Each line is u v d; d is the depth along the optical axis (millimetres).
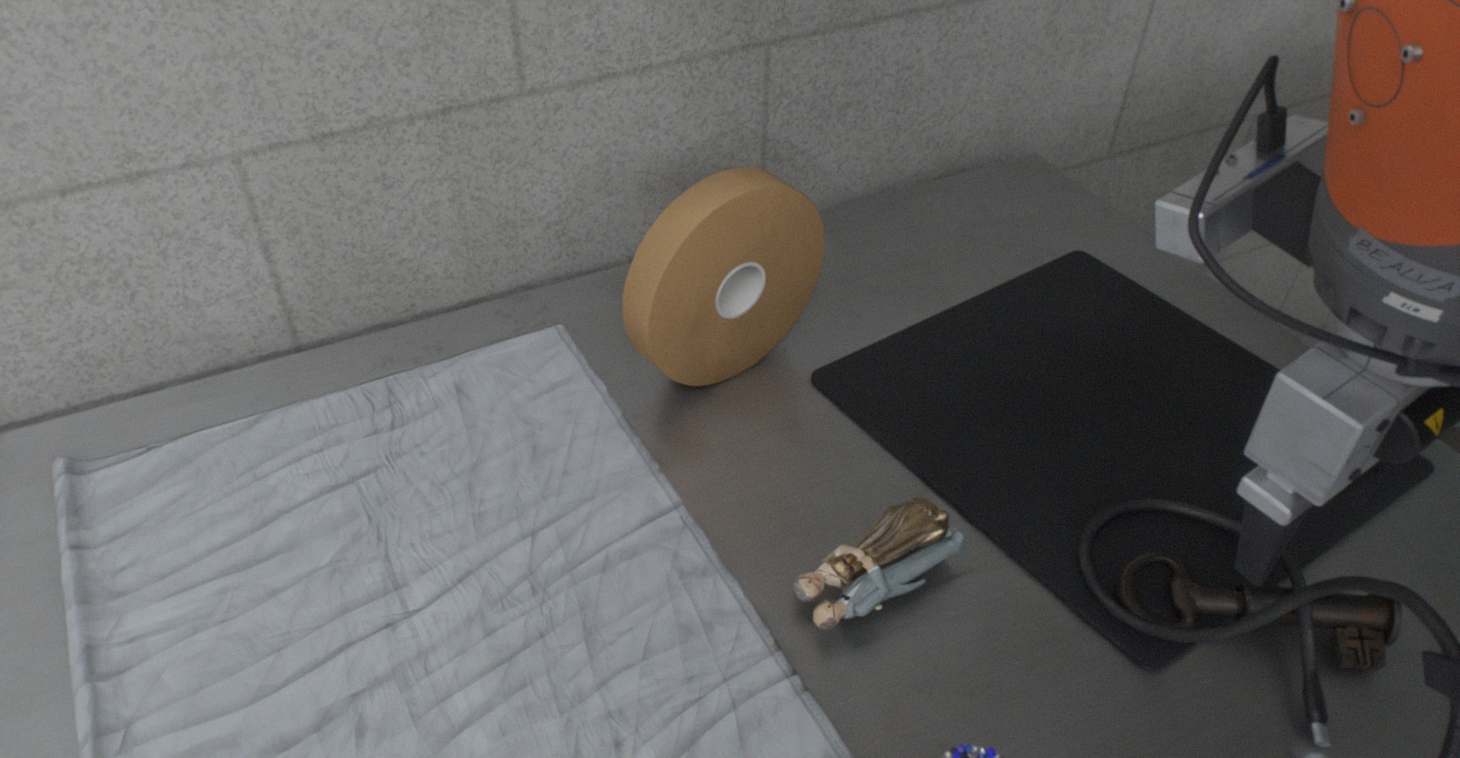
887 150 991
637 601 651
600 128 847
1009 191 992
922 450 744
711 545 683
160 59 680
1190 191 471
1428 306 384
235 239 775
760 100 896
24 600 657
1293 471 469
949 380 797
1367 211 379
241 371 812
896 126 978
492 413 771
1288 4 1103
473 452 743
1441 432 450
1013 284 882
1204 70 1111
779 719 593
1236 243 1336
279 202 772
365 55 734
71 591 641
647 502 709
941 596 658
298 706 599
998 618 646
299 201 778
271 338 838
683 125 879
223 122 721
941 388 790
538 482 723
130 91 684
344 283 835
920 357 816
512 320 856
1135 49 1048
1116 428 759
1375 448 460
